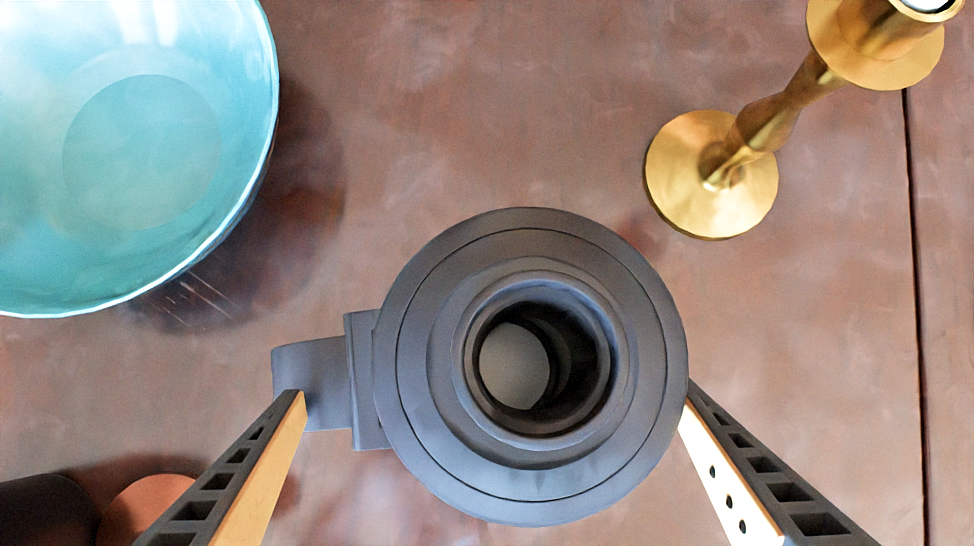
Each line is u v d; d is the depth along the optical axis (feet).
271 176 1.284
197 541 0.319
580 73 1.316
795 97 0.875
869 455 1.185
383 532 1.170
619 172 1.280
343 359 0.500
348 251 1.258
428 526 1.171
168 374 1.220
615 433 0.413
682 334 0.443
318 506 1.178
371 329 0.488
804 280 1.242
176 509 0.345
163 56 1.293
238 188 1.192
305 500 1.180
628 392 0.418
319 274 1.250
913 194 1.278
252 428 0.434
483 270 0.432
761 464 0.386
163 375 1.220
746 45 1.325
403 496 1.180
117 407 1.210
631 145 1.290
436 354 0.423
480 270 0.432
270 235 1.264
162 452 1.196
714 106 1.303
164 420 1.206
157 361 1.224
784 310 1.232
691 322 1.230
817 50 0.709
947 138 1.289
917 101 1.302
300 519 1.174
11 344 1.232
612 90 1.310
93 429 1.203
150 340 1.231
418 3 1.346
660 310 0.438
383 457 1.192
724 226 1.231
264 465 0.400
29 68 1.235
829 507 0.331
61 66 1.264
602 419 0.354
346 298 1.242
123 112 1.289
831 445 1.189
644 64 1.319
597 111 1.302
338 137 1.297
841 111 1.300
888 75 0.702
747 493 0.353
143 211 1.254
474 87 1.313
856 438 1.191
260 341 1.229
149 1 1.232
